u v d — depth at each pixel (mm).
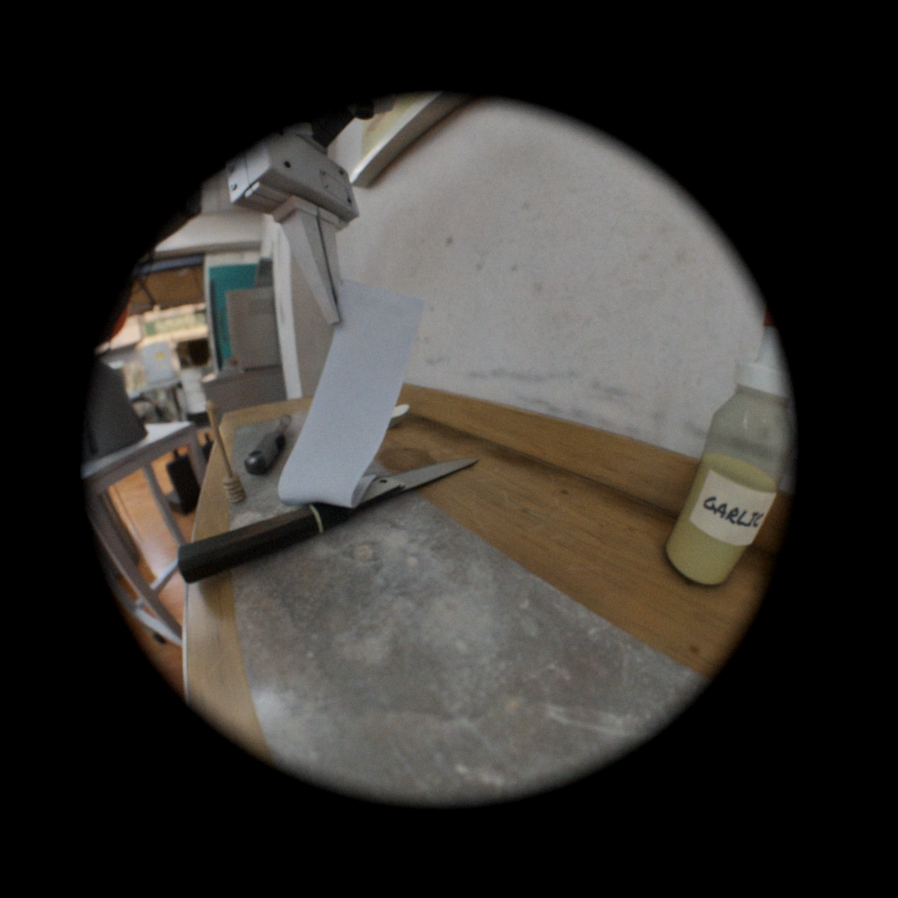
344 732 78
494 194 276
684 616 115
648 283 189
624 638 113
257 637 115
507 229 284
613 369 246
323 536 203
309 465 210
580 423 287
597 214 197
